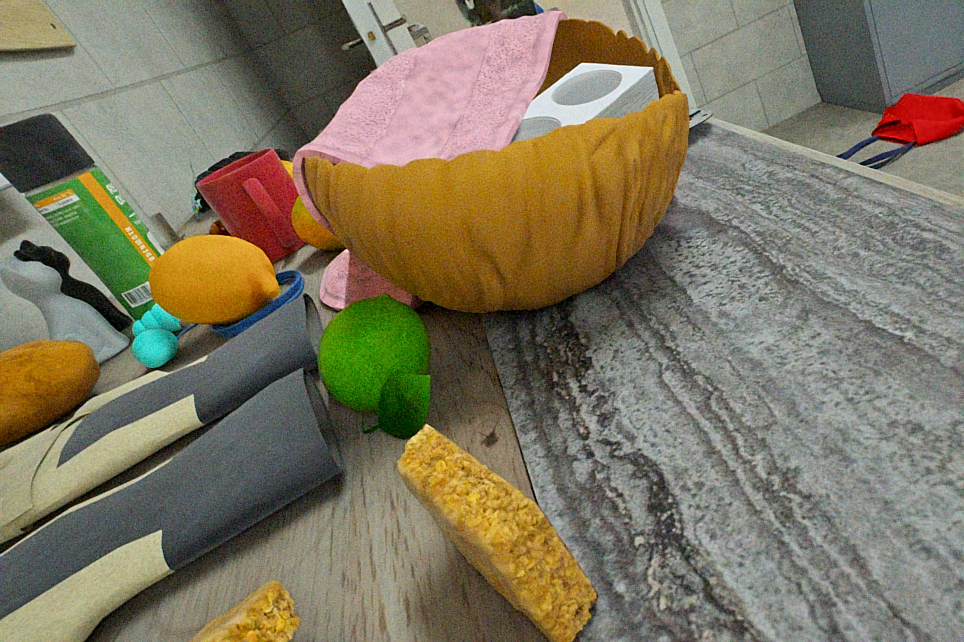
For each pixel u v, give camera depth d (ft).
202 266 1.749
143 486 1.128
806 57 9.685
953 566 0.579
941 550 0.594
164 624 0.940
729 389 0.870
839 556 0.624
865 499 0.662
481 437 1.007
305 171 1.127
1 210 2.550
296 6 7.942
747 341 0.938
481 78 1.334
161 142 4.134
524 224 0.957
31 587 1.001
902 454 0.689
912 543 0.608
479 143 1.129
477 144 1.129
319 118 8.386
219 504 1.012
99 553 1.012
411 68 1.350
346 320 1.114
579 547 0.749
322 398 1.307
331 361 1.098
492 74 1.338
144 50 4.657
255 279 1.800
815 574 0.618
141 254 2.114
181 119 4.641
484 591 0.762
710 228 1.268
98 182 2.052
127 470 1.393
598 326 1.126
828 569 0.617
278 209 2.185
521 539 0.604
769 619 0.600
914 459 0.679
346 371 1.089
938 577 0.576
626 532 0.741
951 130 7.460
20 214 2.624
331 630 0.804
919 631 0.548
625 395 0.942
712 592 0.642
